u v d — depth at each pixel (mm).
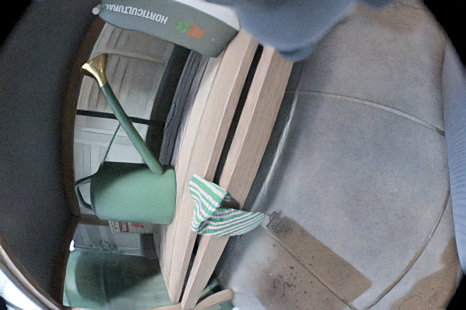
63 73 226
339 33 216
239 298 459
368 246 180
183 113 375
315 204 307
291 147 381
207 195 193
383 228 162
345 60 228
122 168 293
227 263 554
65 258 280
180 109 414
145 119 593
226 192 193
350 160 245
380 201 179
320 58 289
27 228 120
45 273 134
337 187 266
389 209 159
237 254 511
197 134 276
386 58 130
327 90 286
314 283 256
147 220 320
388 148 171
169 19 141
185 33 175
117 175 274
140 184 297
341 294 189
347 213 238
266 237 415
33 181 183
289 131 389
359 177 225
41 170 231
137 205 288
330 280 226
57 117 290
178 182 335
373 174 199
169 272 406
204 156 230
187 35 180
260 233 437
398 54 96
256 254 436
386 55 126
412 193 119
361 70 198
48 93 186
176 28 161
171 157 423
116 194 261
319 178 306
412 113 112
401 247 115
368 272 159
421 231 84
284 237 364
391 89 145
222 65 219
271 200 421
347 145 252
